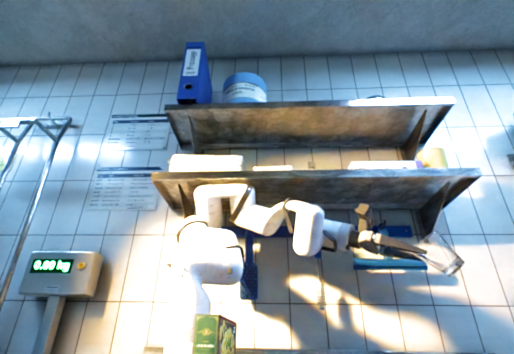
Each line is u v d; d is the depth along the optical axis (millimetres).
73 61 1762
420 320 1067
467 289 1105
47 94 1676
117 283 1182
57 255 1158
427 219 1181
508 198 1256
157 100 1611
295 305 1111
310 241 866
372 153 1390
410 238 1201
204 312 720
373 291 1119
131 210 1322
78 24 1563
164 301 1142
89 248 1253
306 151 1414
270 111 1253
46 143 1518
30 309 1154
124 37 1623
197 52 1323
